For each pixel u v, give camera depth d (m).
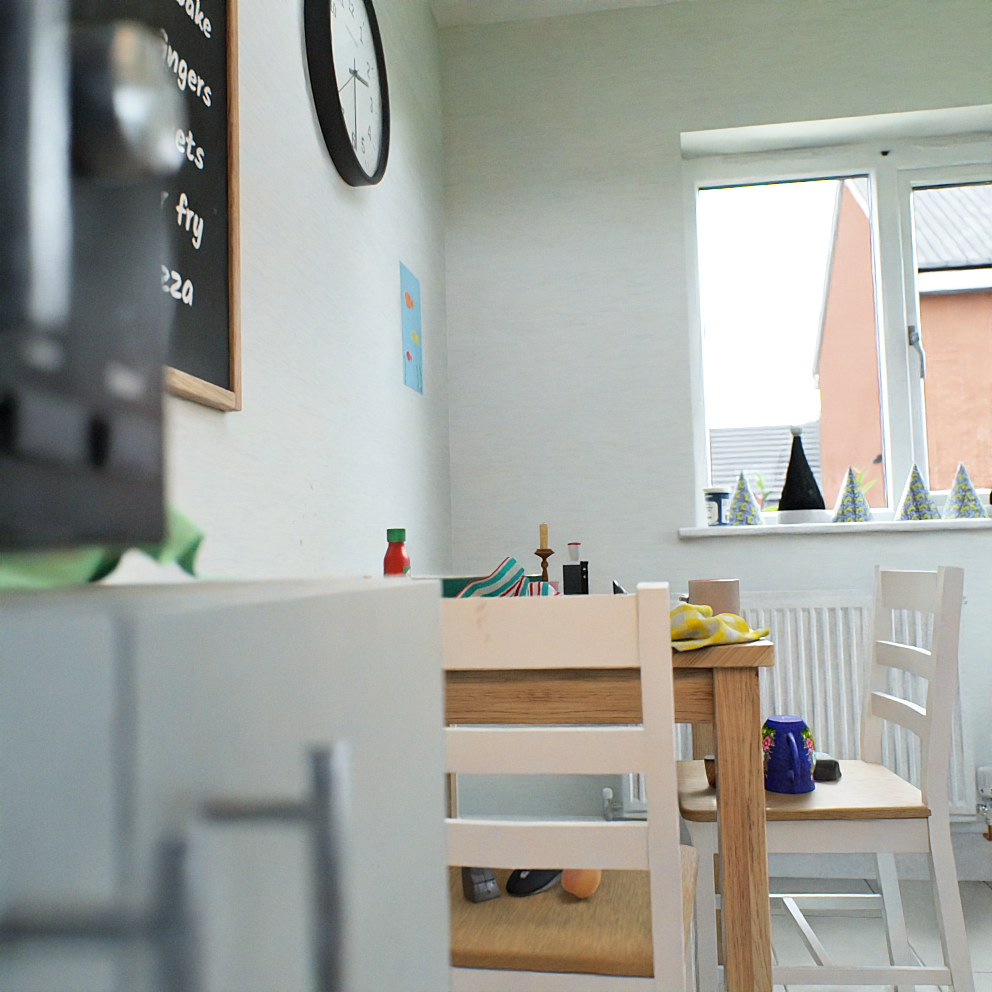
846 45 2.757
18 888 0.208
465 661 1.012
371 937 0.461
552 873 1.236
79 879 0.230
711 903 1.595
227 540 1.312
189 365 1.182
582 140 2.855
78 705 0.232
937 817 1.576
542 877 1.223
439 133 2.880
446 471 2.796
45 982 0.216
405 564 1.755
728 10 2.814
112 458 0.298
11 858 0.206
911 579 1.802
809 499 2.730
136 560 1.075
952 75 2.708
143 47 0.290
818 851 1.593
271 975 0.341
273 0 1.559
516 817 2.756
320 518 1.692
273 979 0.343
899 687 2.559
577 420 2.806
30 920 0.200
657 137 2.822
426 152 2.686
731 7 2.813
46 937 0.199
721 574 2.718
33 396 0.260
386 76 2.089
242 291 1.393
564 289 2.835
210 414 1.274
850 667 2.577
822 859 2.617
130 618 0.258
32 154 0.200
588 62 2.866
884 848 1.585
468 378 2.862
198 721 0.294
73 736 0.230
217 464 1.290
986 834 2.549
